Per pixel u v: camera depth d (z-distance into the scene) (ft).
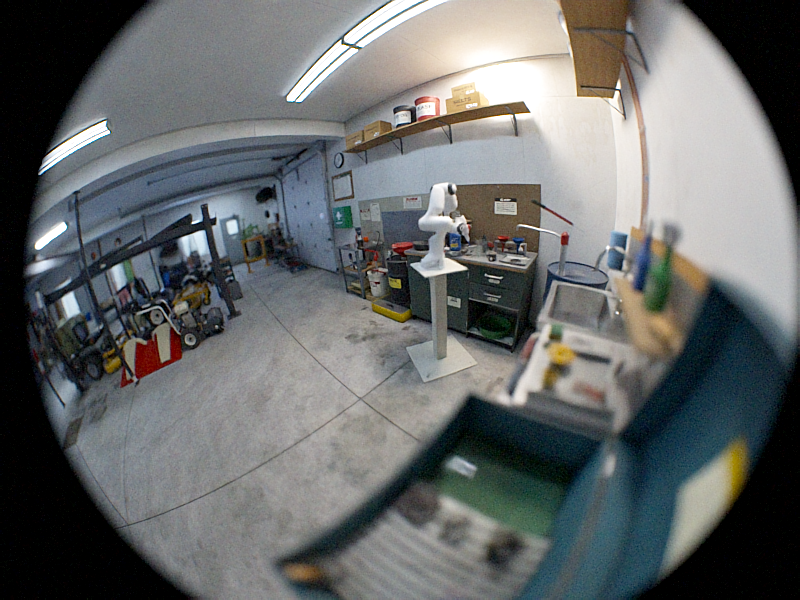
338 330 8.591
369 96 7.442
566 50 2.962
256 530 1.532
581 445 1.314
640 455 0.777
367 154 9.991
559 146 4.925
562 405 1.586
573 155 4.763
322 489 2.847
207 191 13.553
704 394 0.408
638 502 0.417
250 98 4.788
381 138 8.099
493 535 0.898
